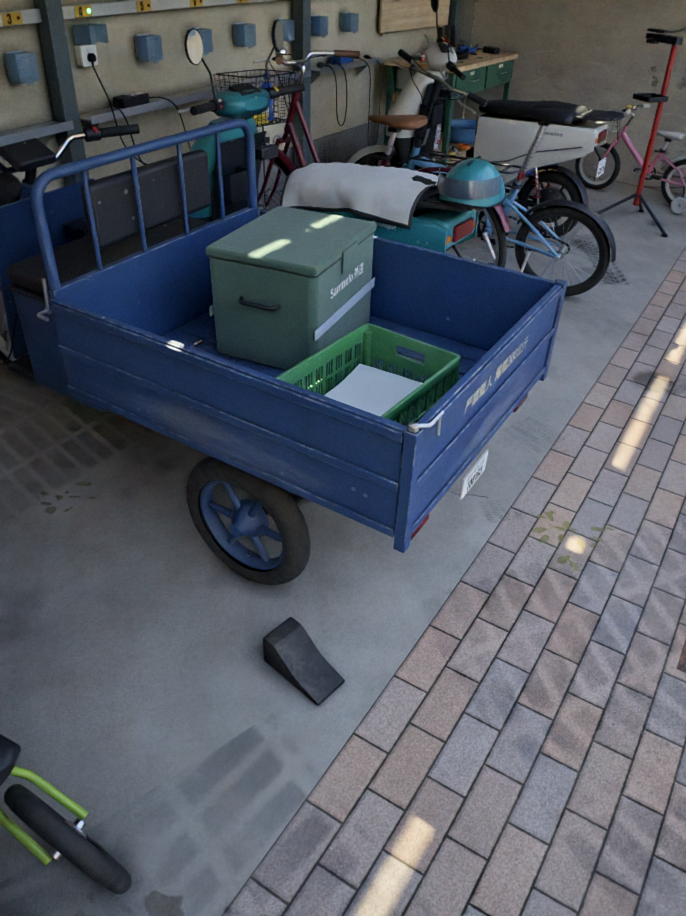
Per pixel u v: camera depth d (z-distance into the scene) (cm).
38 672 178.3
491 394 170.4
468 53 529.7
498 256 312.1
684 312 362.5
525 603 201.1
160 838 145.9
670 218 489.2
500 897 137.9
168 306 217.9
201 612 195.9
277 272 186.3
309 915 134.7
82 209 245.6
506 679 180.3
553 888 139.3
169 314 219.6
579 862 143.5
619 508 235.5
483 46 564.4
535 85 558.4
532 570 211.7
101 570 207.5
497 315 209.6
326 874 141.1
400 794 155.2
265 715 170.5
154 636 188.8
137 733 165.5
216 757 161.3
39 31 278.8
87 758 159.9
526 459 256.3
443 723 169.8
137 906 134.9
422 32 535.3
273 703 173.3
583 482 246.3
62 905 134.3
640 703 174.9
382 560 213.8
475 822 150.3
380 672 181.4
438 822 150.2
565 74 541.9
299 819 150.2
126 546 215.9
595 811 152.4
